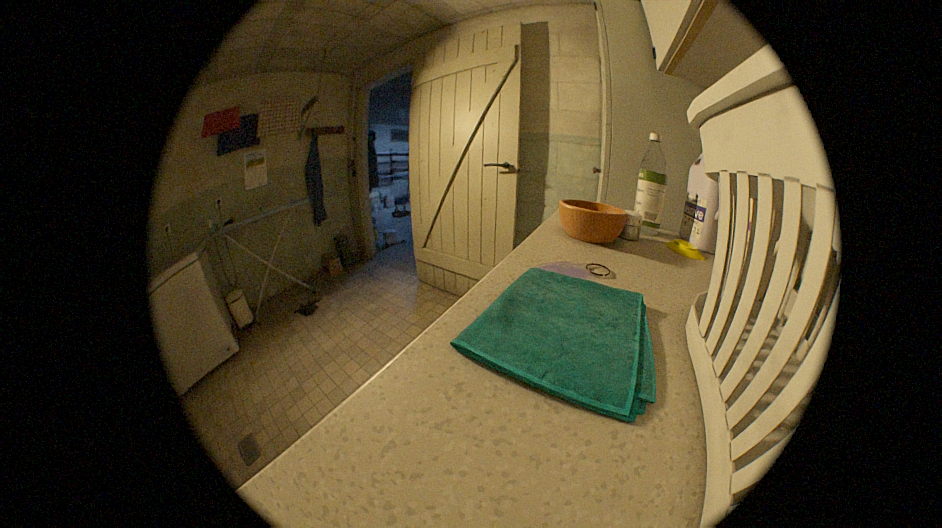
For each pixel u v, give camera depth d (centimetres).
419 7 74.2
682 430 7.3
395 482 6.2
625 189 61.3
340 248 206.3
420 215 171.3
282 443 40.8
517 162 118.8
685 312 19.2
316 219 180.2
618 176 60.9
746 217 6.9
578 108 102.0
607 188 64.8
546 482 6.8
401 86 234.8
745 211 6.9
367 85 158.1
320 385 83.6
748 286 6.5
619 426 9.3
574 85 96.8
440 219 162.0
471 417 10.8
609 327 17.1
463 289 174.2
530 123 117.7
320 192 172.3
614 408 10.1
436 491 6.2
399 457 7.7
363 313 149.8
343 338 122.0
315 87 127.8
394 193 574.8
